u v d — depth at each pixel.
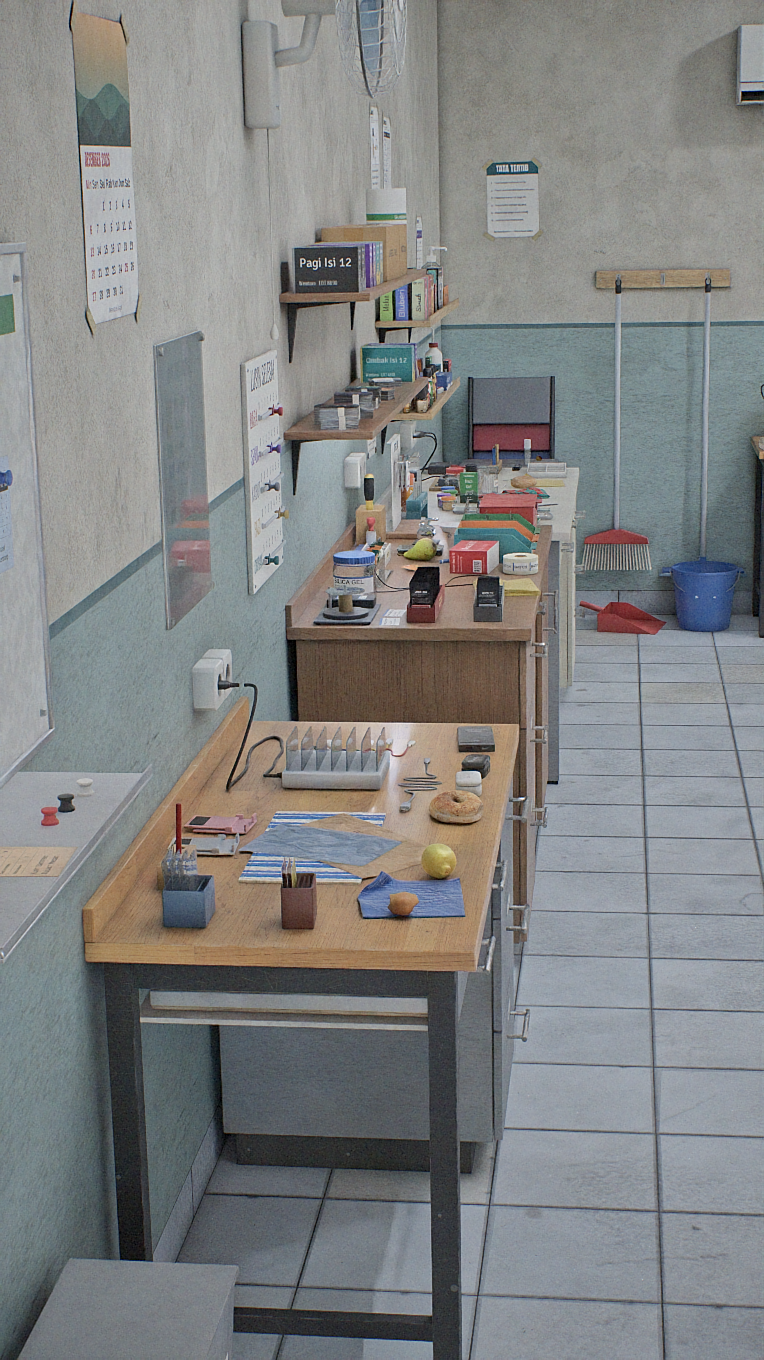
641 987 4.513
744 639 7.941
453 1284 2.873
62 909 2.681
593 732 6.631
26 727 2.463
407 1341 3.143
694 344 8.176
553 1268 3.347
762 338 8.139
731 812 5.757
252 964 2.769
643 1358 3.085
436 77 7.980
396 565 5.168
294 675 4.593
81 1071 2.784
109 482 2.910
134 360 3.053
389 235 4.867
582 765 6.255
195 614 3.510
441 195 8.151
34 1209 2.563
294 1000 2.855
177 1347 2.421
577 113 8.014
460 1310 2.899
